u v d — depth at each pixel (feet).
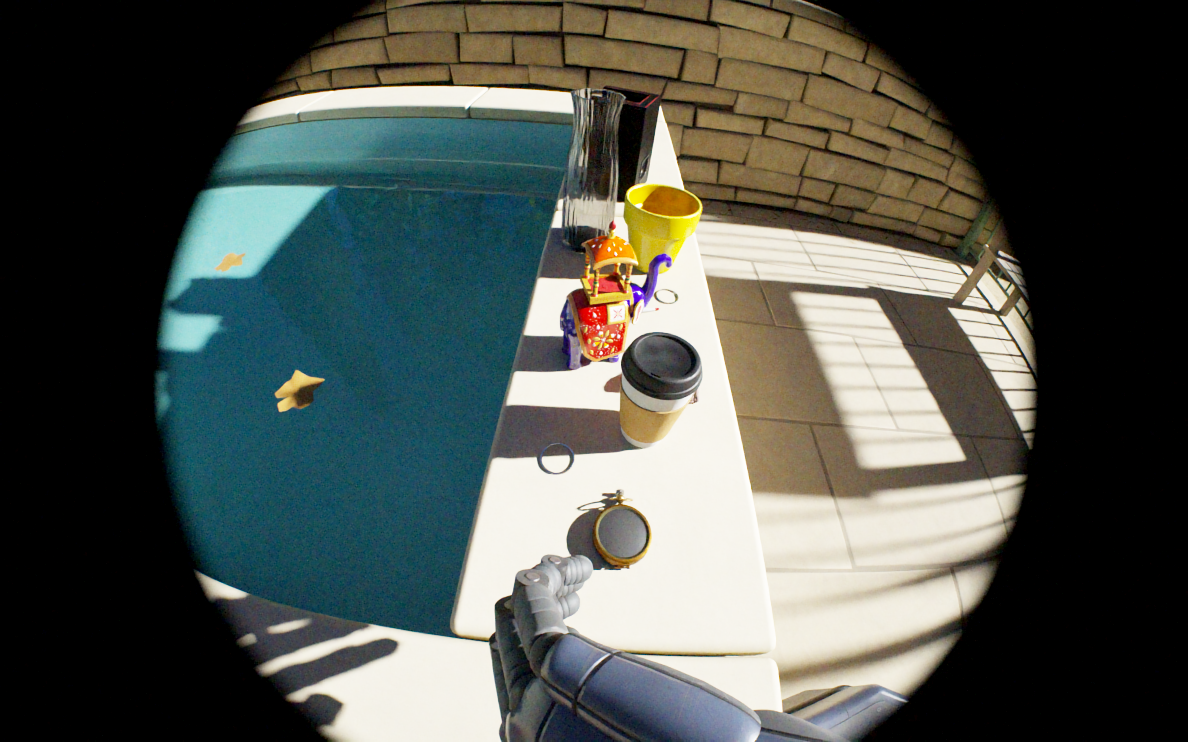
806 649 2.292
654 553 1.002
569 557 0.577
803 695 1.910
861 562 2.685
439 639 0.836
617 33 4.617
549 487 1.096
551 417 1.250
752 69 4.808
